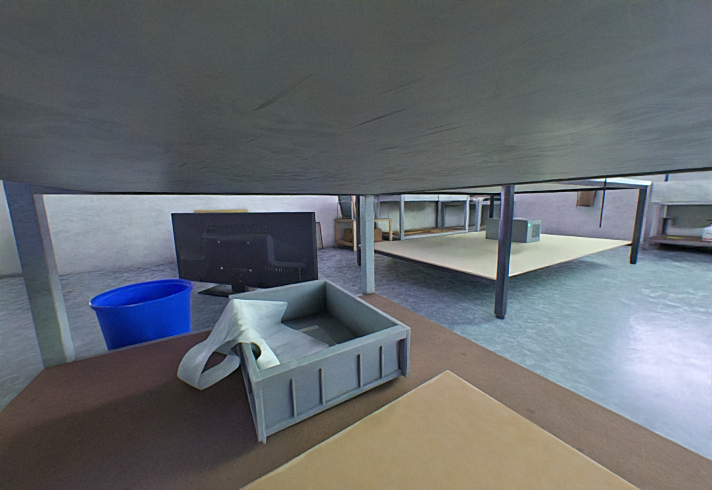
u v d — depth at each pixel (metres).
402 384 0.498
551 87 0.088
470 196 3.656
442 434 0.371
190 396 0.475
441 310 1.141
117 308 0.687
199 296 1.374
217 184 0.435
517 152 0.201
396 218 3.445
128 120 0.113
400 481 0.309
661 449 0.359
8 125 0.117
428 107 0.104
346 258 2.292
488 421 0.392
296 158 0.210
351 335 0.671
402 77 0.079
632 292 1.324
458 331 0.951
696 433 0.520
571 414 0.421
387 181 0.433
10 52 0.063
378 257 2.312
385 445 0.355
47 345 0.568
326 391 0.437
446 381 0.481
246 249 1.340
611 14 0.054
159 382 0.515
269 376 0.361
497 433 0.371
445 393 0.451
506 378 0.510
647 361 0.755
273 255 1.314
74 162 0.211
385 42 0.062
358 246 1.990
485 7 0.051
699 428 0.532
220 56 0.066
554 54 0.068
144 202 2.075
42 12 0.051
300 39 0.060
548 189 2.221
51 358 0.574
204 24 0.055
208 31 0.057
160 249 2.164
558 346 0.842
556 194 3.443
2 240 1.781
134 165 0.231
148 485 0.324
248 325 0.522
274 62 0.070
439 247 1.795
